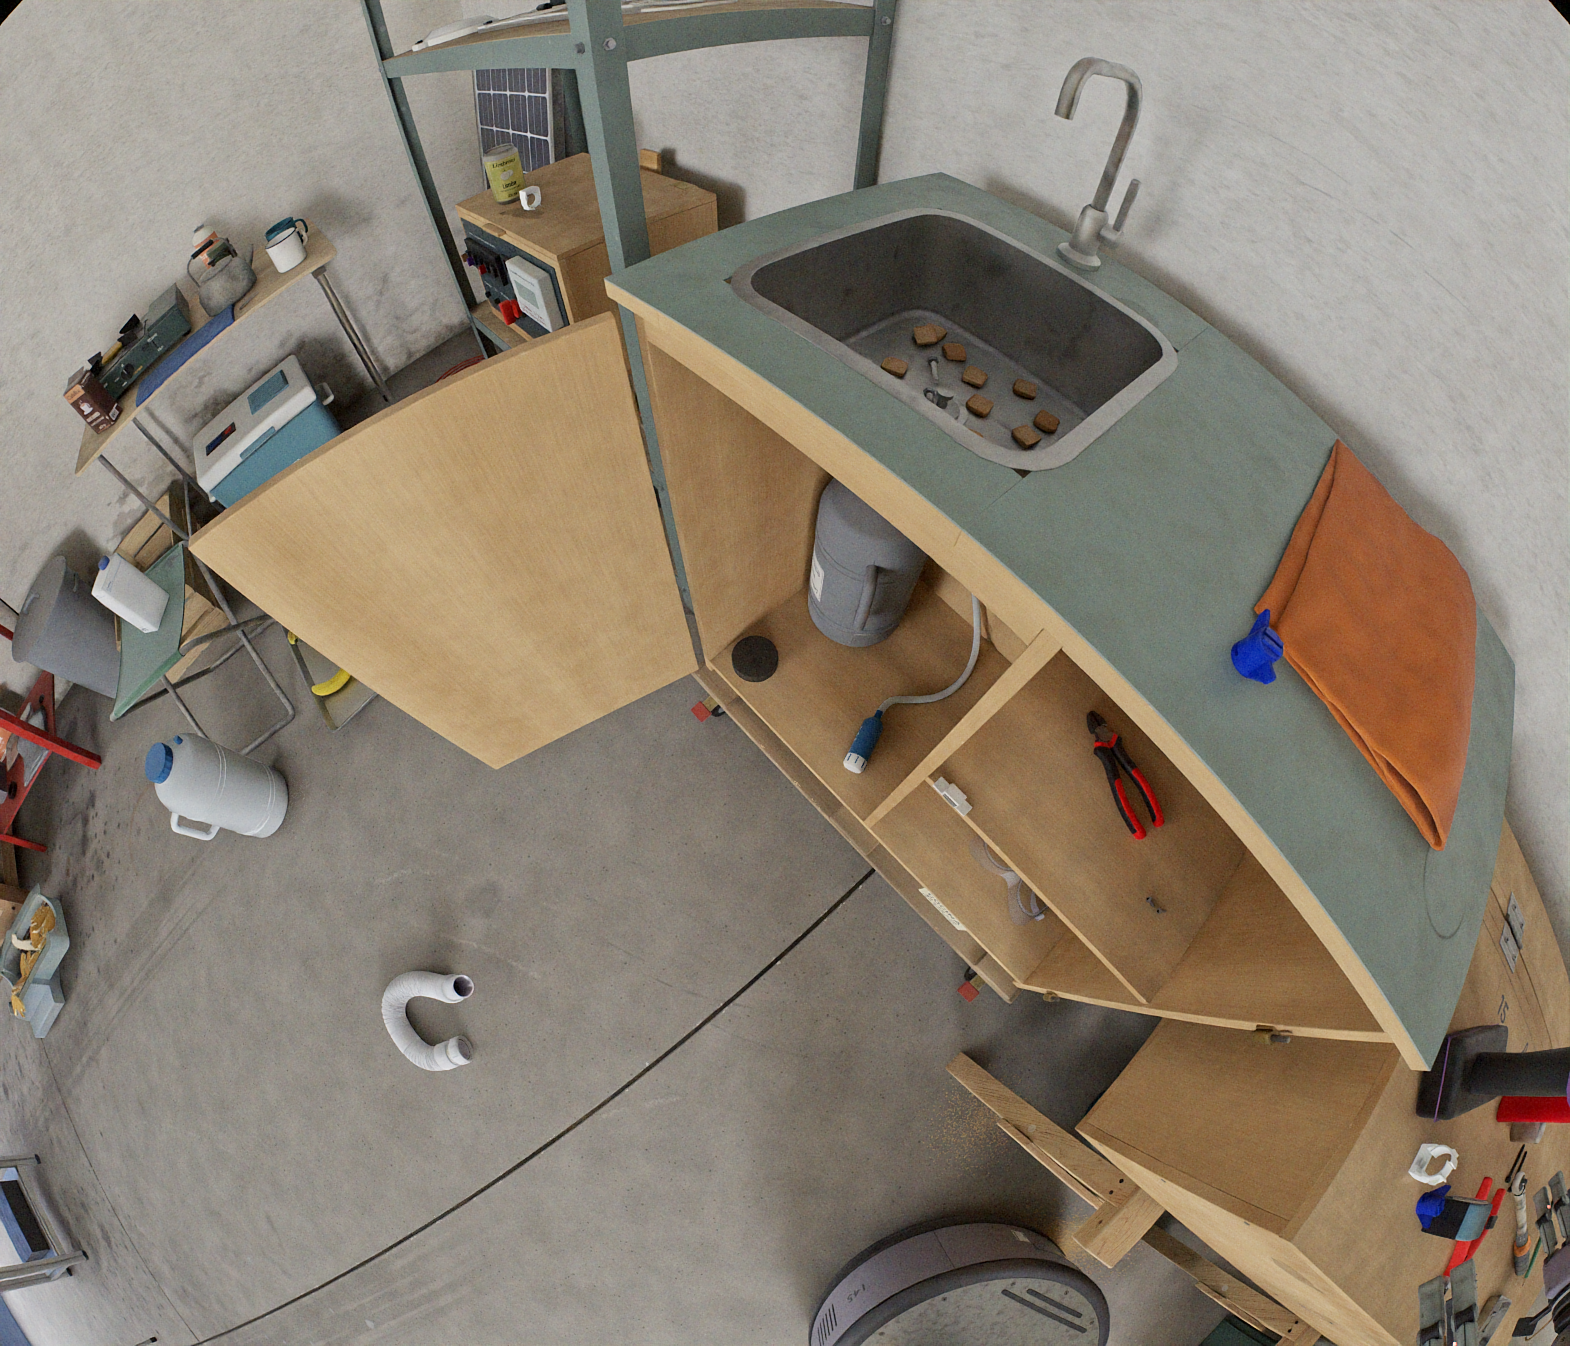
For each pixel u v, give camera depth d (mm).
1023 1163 874
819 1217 837
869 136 559
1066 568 286
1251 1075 388
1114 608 279
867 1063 959
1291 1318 384
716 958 1026
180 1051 811
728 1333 721
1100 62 207
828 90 555
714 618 931
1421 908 215
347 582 457
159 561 860
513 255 796
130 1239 482
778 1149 892
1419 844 231
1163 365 366
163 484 1152
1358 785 245
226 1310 495
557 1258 770
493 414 410
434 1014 948
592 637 773
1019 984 864
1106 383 456
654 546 676
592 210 763
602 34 287
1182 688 263
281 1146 775
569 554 609
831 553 836
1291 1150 273
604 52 305
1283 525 313
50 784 1010
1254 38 187
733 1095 930
